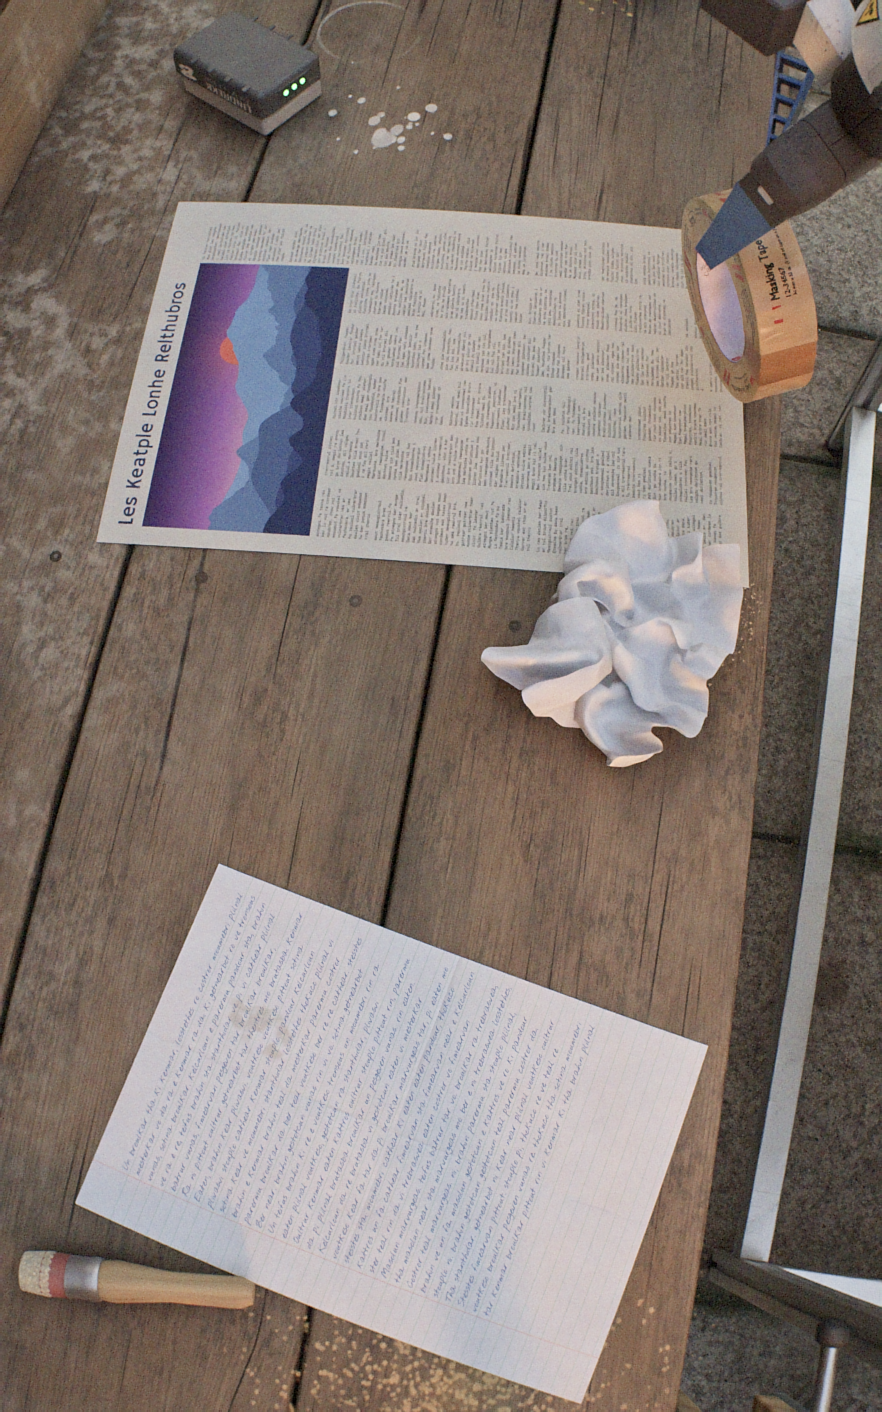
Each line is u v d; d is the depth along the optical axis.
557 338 0.793
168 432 0.767
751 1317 1.345
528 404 0.774
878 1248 1.371
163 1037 0.634
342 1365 0.576
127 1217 0.600
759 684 0.708
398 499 0.749
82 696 0.706
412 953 0.652
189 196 0.841
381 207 0.835
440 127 0.865
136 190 0.844
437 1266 0.594
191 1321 0.583
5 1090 0.624
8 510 0.748
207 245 0.823
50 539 0.741
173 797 0.683
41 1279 0.565
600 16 0.916
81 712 0.707
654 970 0.649
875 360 1.526
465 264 0.815
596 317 0.800
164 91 0.883
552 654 0.664
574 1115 0.621
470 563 0.733
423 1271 0.593
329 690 0.706
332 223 0.829
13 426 0.771
